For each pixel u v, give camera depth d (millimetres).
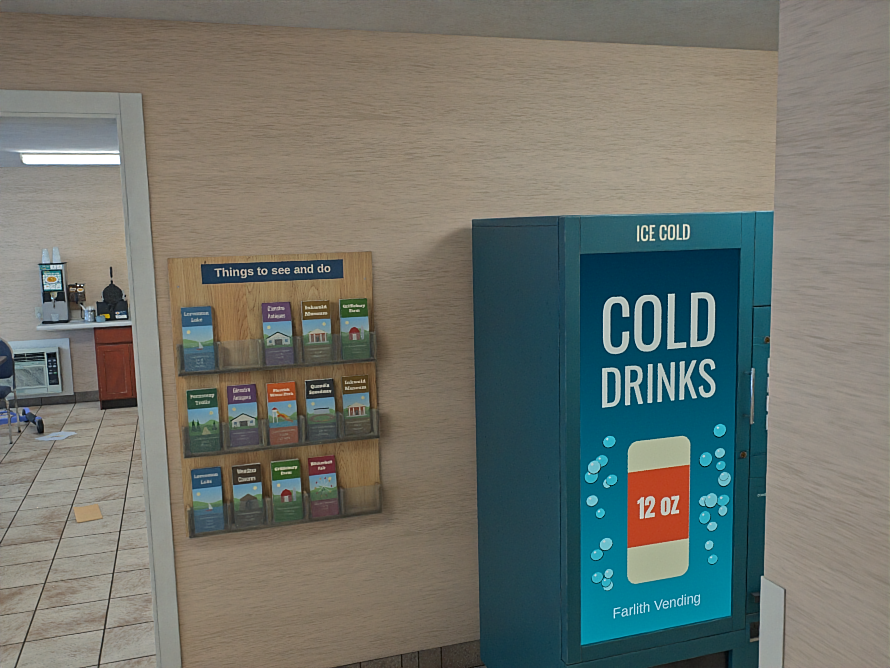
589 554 2566
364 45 2996
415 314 3175
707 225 2548
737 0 2705
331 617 3212
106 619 3939
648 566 2640
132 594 4198
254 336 2978
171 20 2784
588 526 2553
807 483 1094
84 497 5763
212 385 2952
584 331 2470
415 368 3201
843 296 1015
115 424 7941
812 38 1036
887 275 951
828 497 1060
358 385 3107
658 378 2570
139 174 2798
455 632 3388
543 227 2532
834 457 1046
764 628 1191
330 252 3045
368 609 3256
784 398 1125
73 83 2715
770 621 1178
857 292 994
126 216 2801
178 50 2803
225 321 2940
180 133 2835
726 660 2797
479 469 3220
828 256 1034
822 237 1041
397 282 3138
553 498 2590
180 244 2877
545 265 2536
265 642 3140
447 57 3097
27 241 8689
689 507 2663
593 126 3318
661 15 2877
